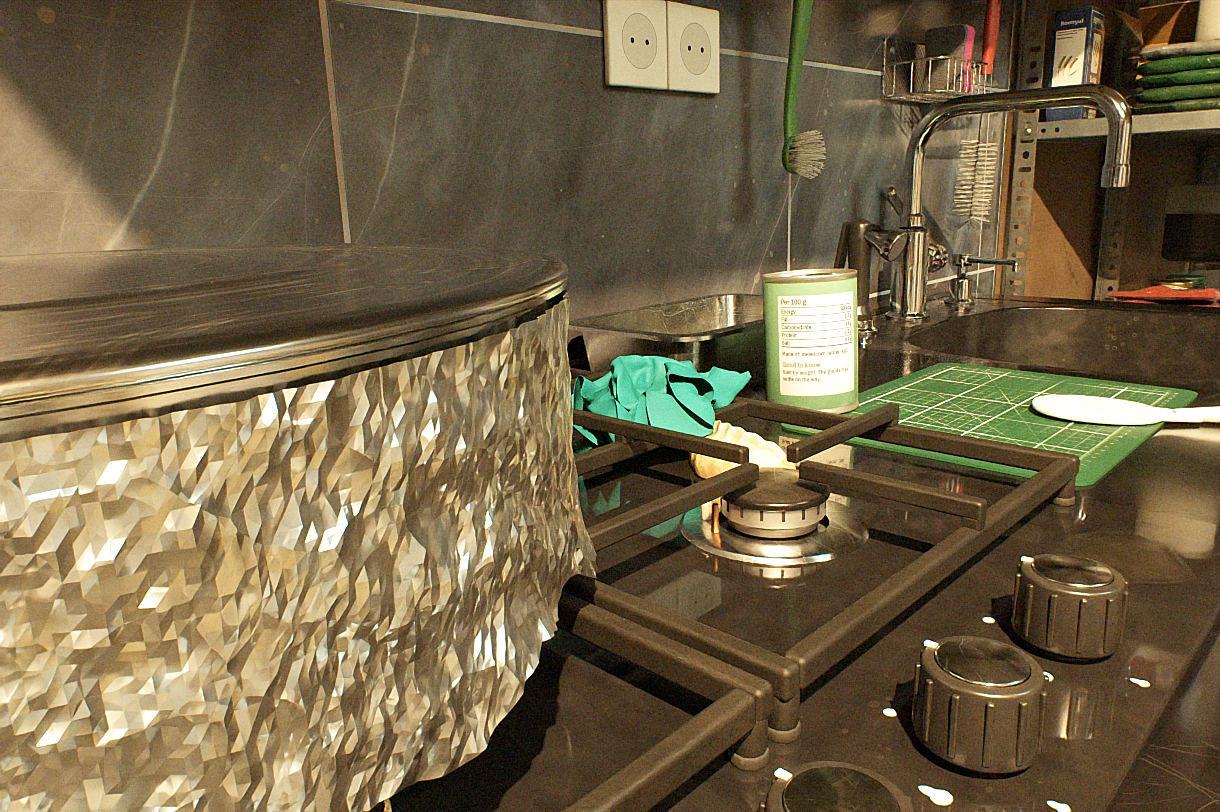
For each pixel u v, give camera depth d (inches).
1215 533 16.65
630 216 34.26
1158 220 94.13
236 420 5.85
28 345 6.00
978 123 56.35
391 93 26.06
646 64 33.13
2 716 5.19
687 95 35.63
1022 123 59.54
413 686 7.48
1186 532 16.74
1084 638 12.10
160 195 21.89
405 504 7.25
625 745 10.93
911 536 17.00
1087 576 12.36
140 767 5.74
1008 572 15.31
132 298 7.95
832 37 42.66
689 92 35.70
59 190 20.31
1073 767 10.24
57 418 5.25
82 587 5.35
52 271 10.45
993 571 15.37
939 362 34.36
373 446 6.76
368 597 6.90
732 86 37.65
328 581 6.59
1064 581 12.24
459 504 7.88
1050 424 25.05
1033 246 67.93
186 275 9.60
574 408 22.84
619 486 20.42
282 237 24.31
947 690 9.98
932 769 10.29
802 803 8.04
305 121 24.29
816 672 11.04
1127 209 85.02
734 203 38.97
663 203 35.54
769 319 27.04
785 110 37.06
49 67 19.82
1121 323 46.23
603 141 32.62
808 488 17.09
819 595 14.71
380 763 7.26
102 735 5.57
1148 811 9.93
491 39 28.35
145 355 5.49
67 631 5.38
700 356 28.14
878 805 7.98
